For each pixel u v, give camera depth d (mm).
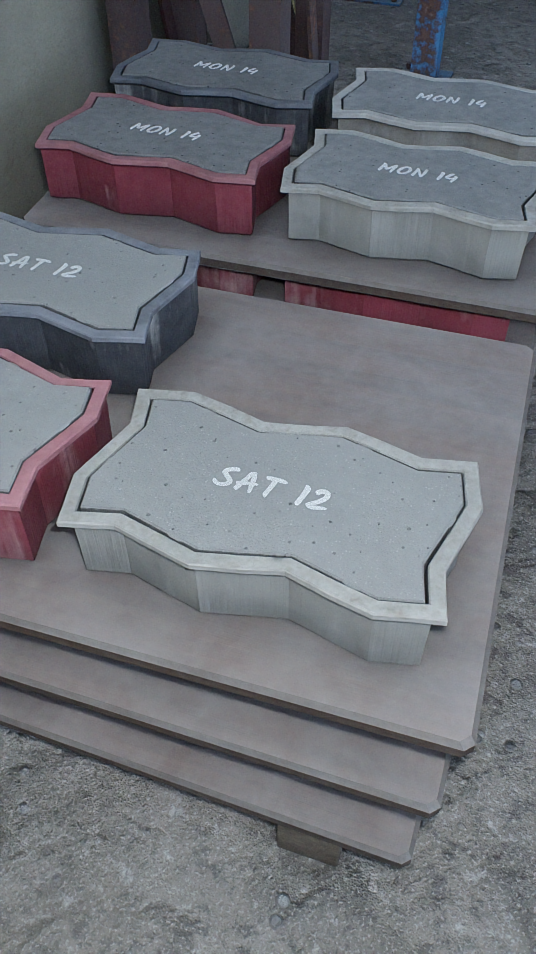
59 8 1159
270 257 871
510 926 649
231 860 682
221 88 999
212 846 690
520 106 967
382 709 524
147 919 652
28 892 666
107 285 720
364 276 847
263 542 532
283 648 553
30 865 680
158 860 682
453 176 855
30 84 1137
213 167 864
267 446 590
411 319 912
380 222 838
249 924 650
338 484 565
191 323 766
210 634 561
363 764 584
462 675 540
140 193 906
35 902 661
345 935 645
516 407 713
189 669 545
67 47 1199
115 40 1261
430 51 1670
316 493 559
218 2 1181
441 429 695
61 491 619
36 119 1168
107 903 660
